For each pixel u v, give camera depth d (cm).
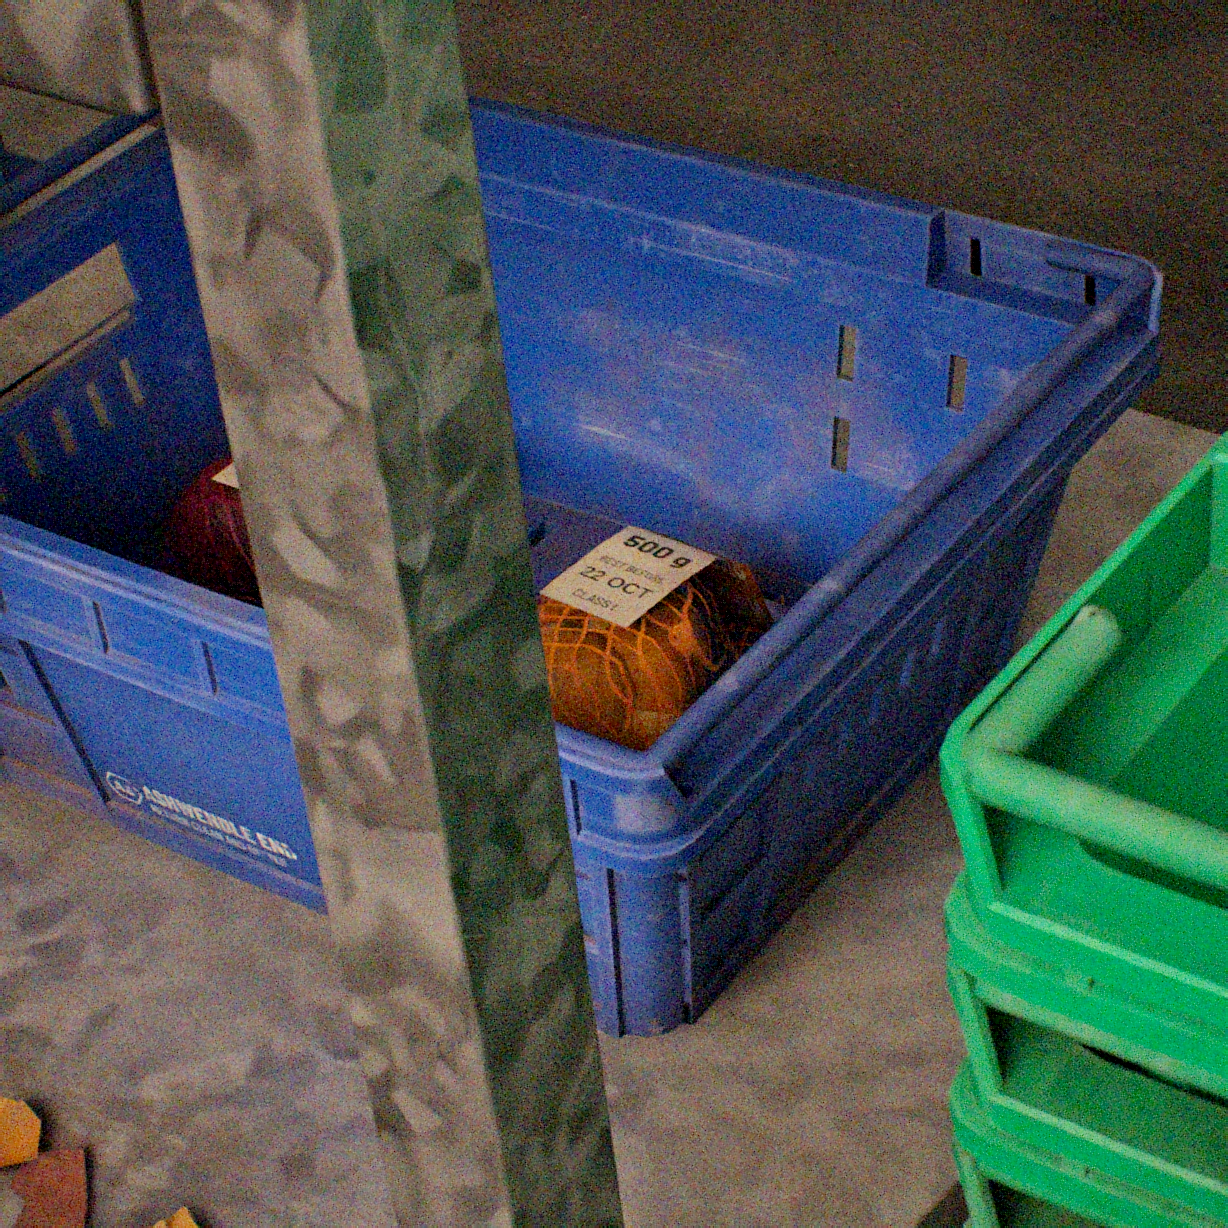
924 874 96.4
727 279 104.7
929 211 99.2
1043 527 99.3
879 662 85.8
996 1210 53.1
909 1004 91.7
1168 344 156.7
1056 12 189.5
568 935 63.9
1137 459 114.0
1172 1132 48.3
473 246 53.3
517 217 109.0
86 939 97.4
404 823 59.2
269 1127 89.9
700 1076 90.0
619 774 77.7
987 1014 50.9
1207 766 51.5
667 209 105.0
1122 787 49.1
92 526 111.8
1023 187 171.4
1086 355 92.5
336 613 56.5
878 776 97.2
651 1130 88.4
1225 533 52.5
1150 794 49.9
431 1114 65.3
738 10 193.5
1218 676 51.2
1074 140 175.5
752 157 177.1
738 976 93.4
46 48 52.2
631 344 108.3
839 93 182.8
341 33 48.5
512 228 109.4
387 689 56.9
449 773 58.2
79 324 129.5
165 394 113.8
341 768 59.4
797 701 82.3
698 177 103.6
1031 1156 49.7
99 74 51.7
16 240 107.5
